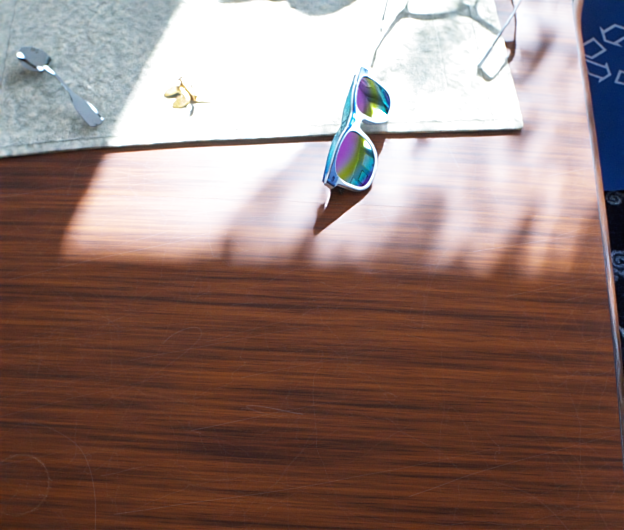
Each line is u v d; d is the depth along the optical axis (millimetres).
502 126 882
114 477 732
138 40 930
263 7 951
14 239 828
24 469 734
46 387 765
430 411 759
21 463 737
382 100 870
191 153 870
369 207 844
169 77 907
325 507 724
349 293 805
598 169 894
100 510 721
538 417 757
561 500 727
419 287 808
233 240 828
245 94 897
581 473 737
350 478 734
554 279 813
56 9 952
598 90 1527
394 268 816
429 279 812
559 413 759
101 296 802
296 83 903
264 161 866
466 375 773
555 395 766
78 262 817
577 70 922
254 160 866
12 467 735
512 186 856
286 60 917
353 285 808
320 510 723
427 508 724
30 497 724
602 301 804
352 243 827
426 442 747
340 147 832
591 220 841
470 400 763
